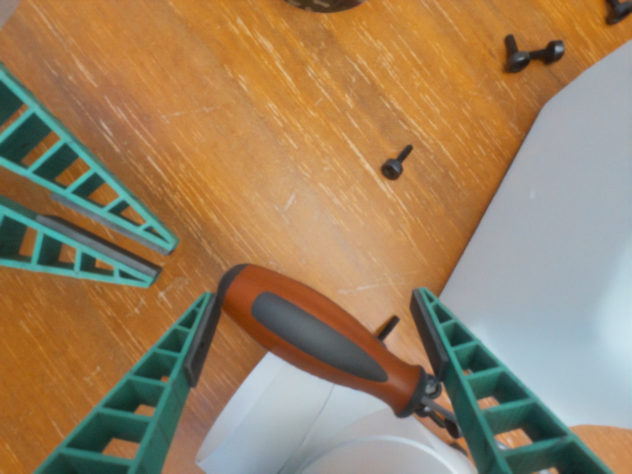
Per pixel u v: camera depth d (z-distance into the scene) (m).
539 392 0.179
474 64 0.275
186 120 0.258
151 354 0.092
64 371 0.244
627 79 0.183
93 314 0.247
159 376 0.097
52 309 0.245
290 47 0.266
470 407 0.078
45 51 0.254
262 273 0.110
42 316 0.245
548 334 0.147
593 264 0.138
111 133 0.254
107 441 0.081
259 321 0.101
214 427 0.216
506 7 0.280
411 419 0.194
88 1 0.258
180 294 0.252
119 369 0.246
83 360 0.245
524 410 0.078
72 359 0.245
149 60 0.259
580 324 0.132
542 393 0.178
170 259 0.253
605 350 0.126
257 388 0.245
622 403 0.136
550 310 0.147
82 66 0.256
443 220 0.267
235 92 0.262
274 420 0.155
